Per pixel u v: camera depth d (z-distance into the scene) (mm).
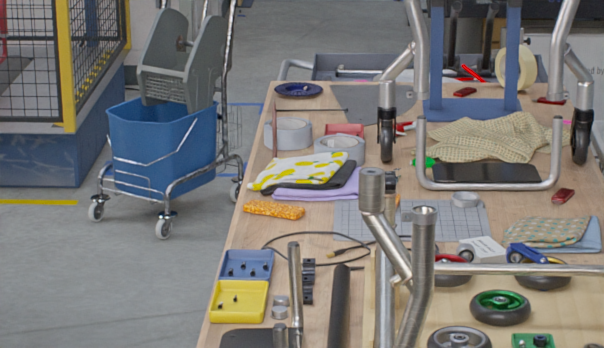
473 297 2361
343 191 2908
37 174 5610
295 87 3668
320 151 3100
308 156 3074
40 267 4886
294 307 2316
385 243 1949
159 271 4848
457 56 3669
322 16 8341
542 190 2962
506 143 3144
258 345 2249
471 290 2453
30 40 6617
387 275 2286
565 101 3544
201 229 5206
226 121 5302
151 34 5277
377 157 3172
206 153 5277
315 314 2409
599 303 2401
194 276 4807
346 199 2916
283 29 8050
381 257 2335
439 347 2191
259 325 2370
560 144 2930
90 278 4796
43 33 6935
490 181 2951
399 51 7578
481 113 3451
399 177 3048
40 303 4610
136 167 5156
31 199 5509
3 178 5623
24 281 4776
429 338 2222
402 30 8012
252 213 2853
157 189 5150
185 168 5187
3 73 6196
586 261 2615
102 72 6022
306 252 2663
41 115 5638
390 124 3074
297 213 2814
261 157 3177
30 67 6312
